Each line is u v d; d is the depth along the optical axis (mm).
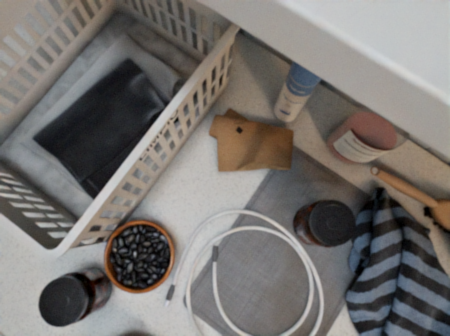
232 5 98
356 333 519
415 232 514
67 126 557
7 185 475
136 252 502
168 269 497
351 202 561
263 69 615
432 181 570
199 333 514
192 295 530
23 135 585
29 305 529
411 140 618
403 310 494
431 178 571
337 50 86
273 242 547
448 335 496
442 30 82
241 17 100
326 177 570
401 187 528
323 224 446
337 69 93
